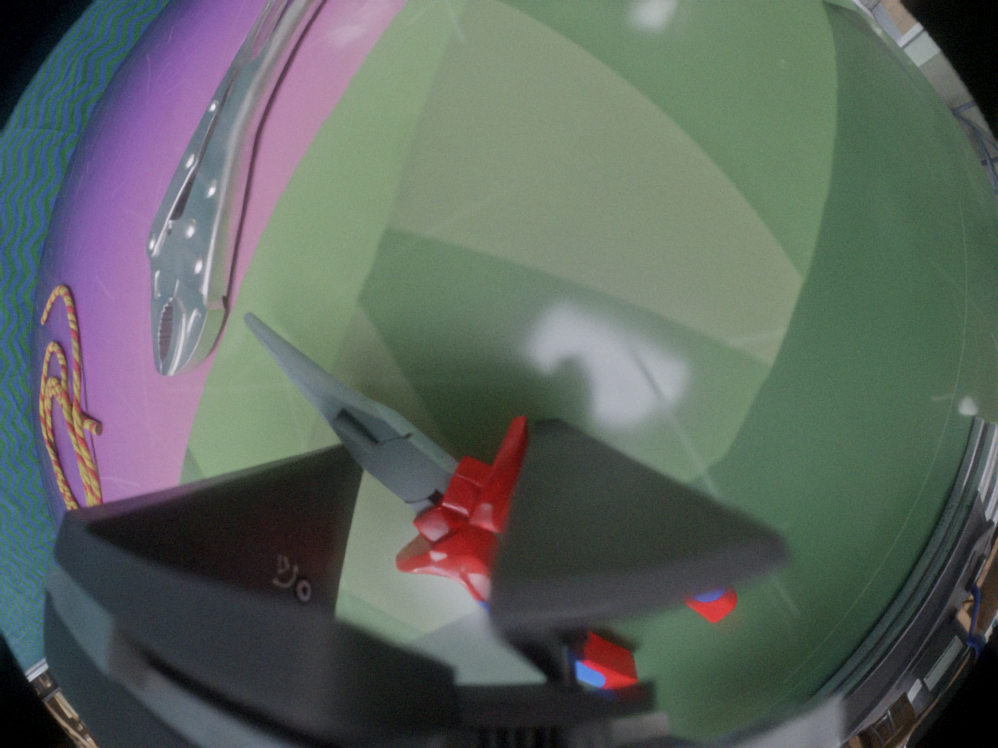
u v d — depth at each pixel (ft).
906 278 0.296
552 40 0.343
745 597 0.390
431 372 0.415
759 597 0.387
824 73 0.267
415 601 0.459
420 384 0.419
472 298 0.399
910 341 0.306
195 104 0.430
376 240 0.407
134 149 0.472
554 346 0.393
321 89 0.393
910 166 0.251
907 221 0.278
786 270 0.340
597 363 0.388
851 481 0.348
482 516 0.339
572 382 0.394
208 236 0.385
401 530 0.446
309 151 0.407
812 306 0.339
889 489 0.334
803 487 0.363
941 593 0.202
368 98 0.387
